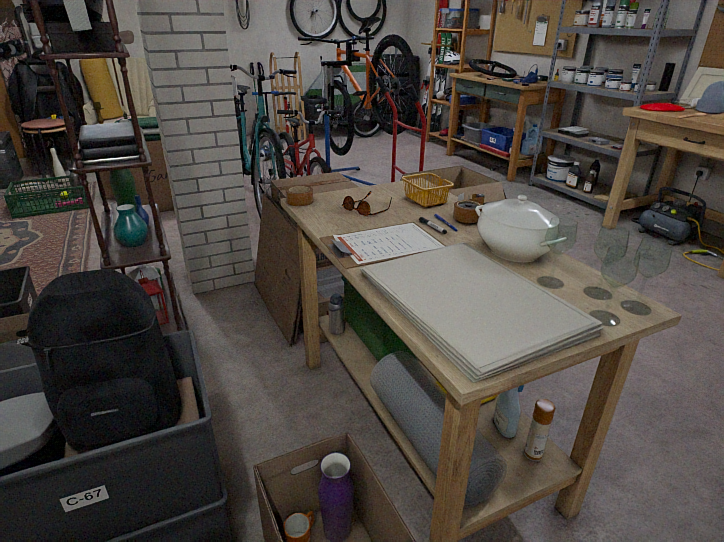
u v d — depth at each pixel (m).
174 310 2.123
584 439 1.395
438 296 1.175
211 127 2.396
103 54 1.593
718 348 2.335
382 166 5.085
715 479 1.675
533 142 4.661
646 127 3.204
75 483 1.053
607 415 1.331
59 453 1.387
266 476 1.365
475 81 4.818
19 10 4.851
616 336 1.076
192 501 1.220
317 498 1.521
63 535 1.102
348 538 1.474
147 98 5.369
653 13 3.621
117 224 2.010
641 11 3.699
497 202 1.427
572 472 1.414
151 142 3.630
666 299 2.735
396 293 1.185
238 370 2.171
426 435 1.495
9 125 5.142
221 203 2.589
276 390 2.057
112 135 1.801
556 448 1.492
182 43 2.186
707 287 2.859
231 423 1.890
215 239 2.662
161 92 2.234
